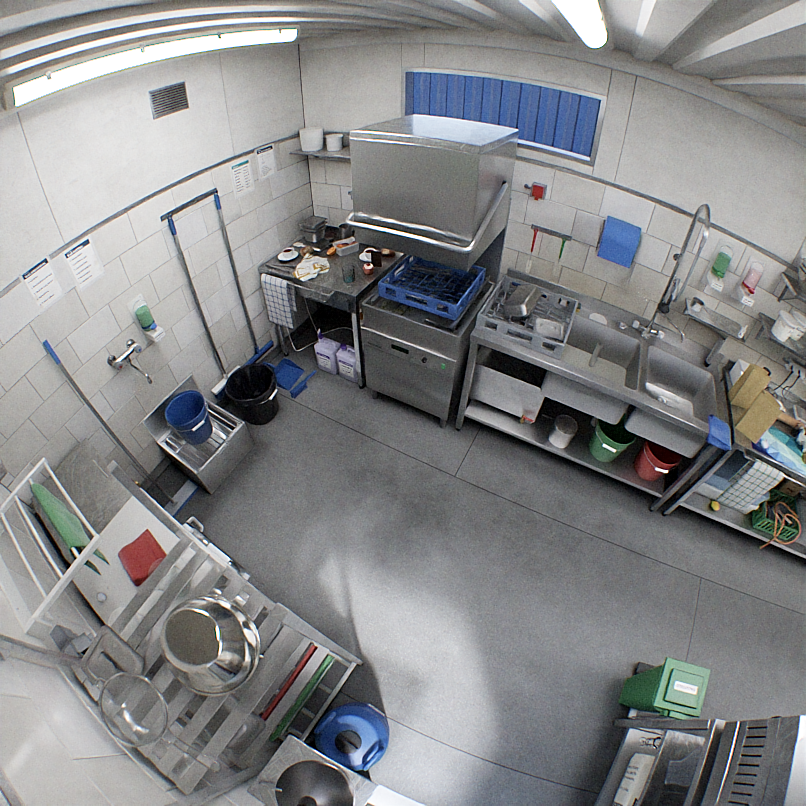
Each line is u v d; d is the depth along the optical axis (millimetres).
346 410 2889
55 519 851
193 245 2066
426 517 2325
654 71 1150
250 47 1629
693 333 1983
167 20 610
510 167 1821
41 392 1460
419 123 1675
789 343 1423
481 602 1956
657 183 1568
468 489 2450
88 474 1599
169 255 1939
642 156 1519
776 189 1160
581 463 2346
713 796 520
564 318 2225
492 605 1941
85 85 1010
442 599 1978
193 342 2380
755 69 524
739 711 1215
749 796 406
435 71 1732
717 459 1729
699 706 1055
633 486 2402
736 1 233
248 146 2062
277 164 2354
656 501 2193
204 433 2313
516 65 1514
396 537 2239
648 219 1731
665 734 985
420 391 2593
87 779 329
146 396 2158
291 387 3043
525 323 2093
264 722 866
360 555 2161
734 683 1350
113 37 537
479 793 1214
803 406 1680
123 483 719
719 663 1469
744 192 1291
